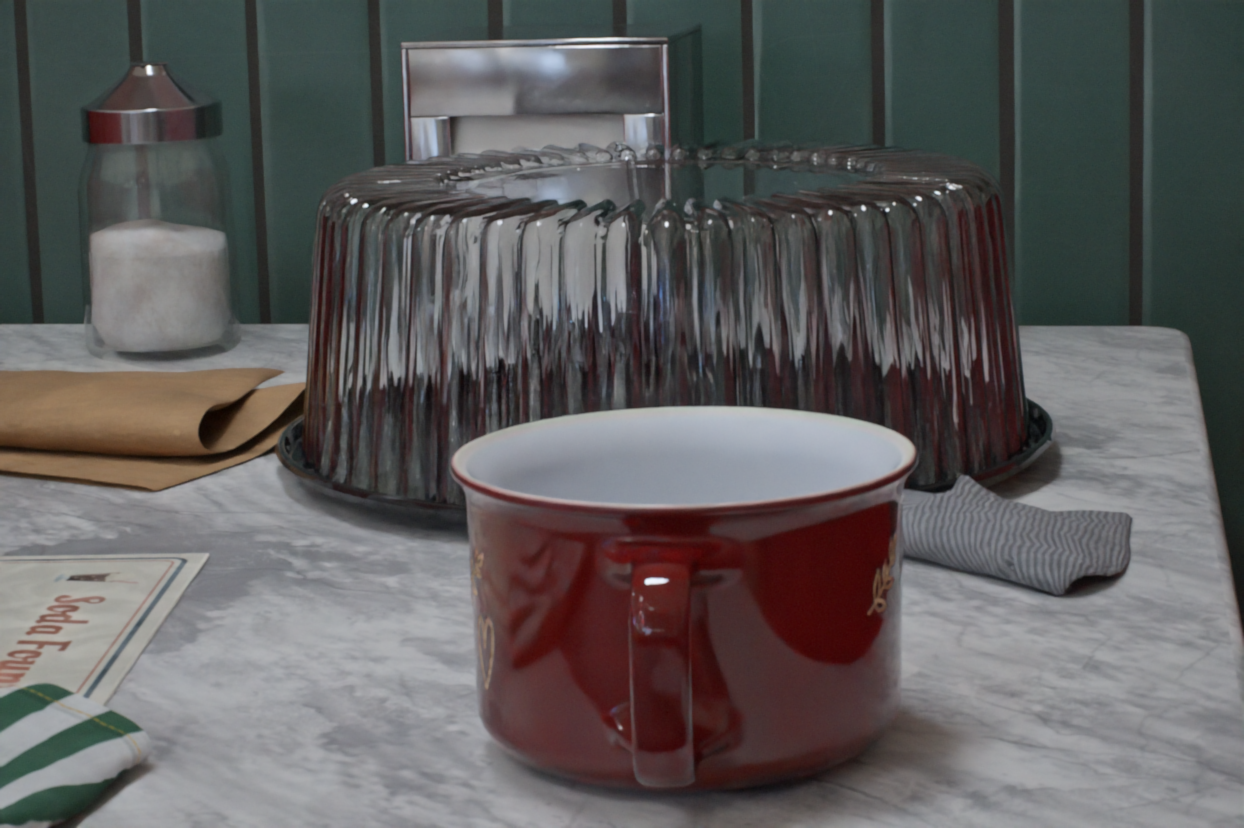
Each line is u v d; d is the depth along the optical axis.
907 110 1.376
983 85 1.368
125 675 0.792
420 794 0.686
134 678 0.791
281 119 1.432
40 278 1.474
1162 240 1.367
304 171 1.435
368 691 0.774
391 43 1.415
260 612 0.859
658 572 0.630
